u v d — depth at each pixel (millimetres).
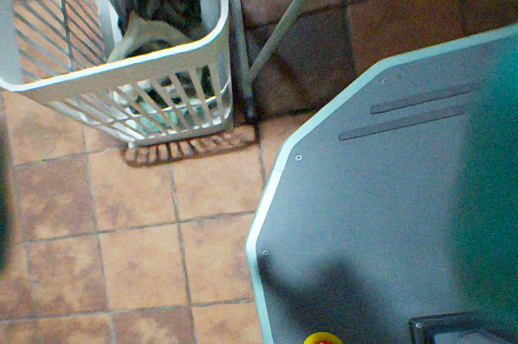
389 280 198
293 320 210
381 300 199
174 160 492
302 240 207
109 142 511
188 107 360
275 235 210
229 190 478
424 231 193
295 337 211
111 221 517
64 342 544
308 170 204
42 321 551
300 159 204
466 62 184
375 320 201
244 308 482
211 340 494
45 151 534
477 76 184
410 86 191
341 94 199
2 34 281
